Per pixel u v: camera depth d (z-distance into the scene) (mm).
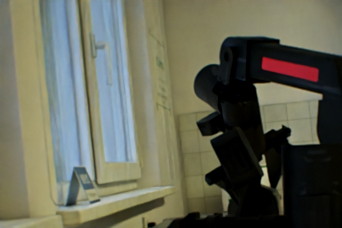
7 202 1478
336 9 3774
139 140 3176
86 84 2449
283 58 1156
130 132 3076
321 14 3778
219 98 1287
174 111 3821
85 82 2439
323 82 1067
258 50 1201
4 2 1476
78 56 2404
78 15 2429
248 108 1274
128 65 3097
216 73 1302
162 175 3242
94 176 2434
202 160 3804
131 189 3027
